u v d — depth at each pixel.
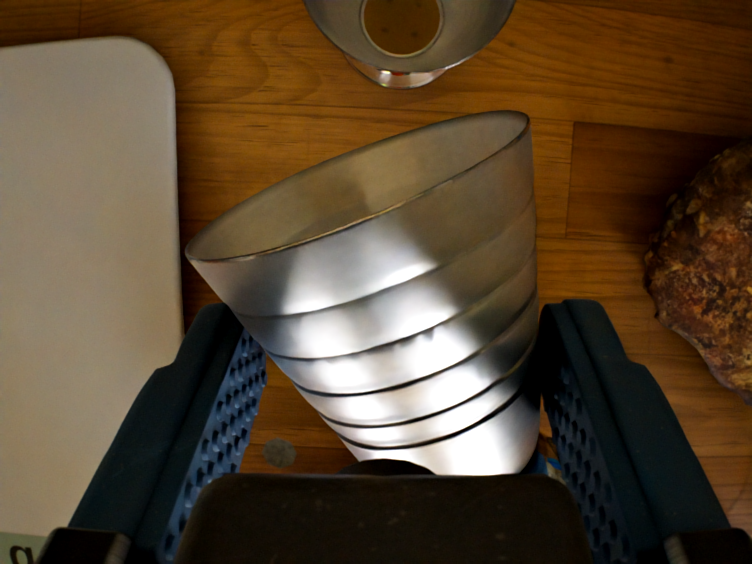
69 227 0.212
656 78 0.221
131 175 0.210
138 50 0.202
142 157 0.209
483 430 0.097
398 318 0.082
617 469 0.076
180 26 0.218
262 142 0.225
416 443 0.097
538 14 0.217
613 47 0.219
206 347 0.102
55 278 0.215
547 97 0.222
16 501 0.230
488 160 0.078
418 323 0.083
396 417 0.093
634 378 0.090
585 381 0.092
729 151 0.195
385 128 0.224
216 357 0.100
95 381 0.222
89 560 0.063
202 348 0.102
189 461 0.080
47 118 0.206
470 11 0.184
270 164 0.227
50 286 0.216
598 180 0.227
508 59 0.220
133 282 0.216
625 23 0.218
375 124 0.224
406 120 0.224
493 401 0.095
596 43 0.219
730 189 0.193
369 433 0.097
